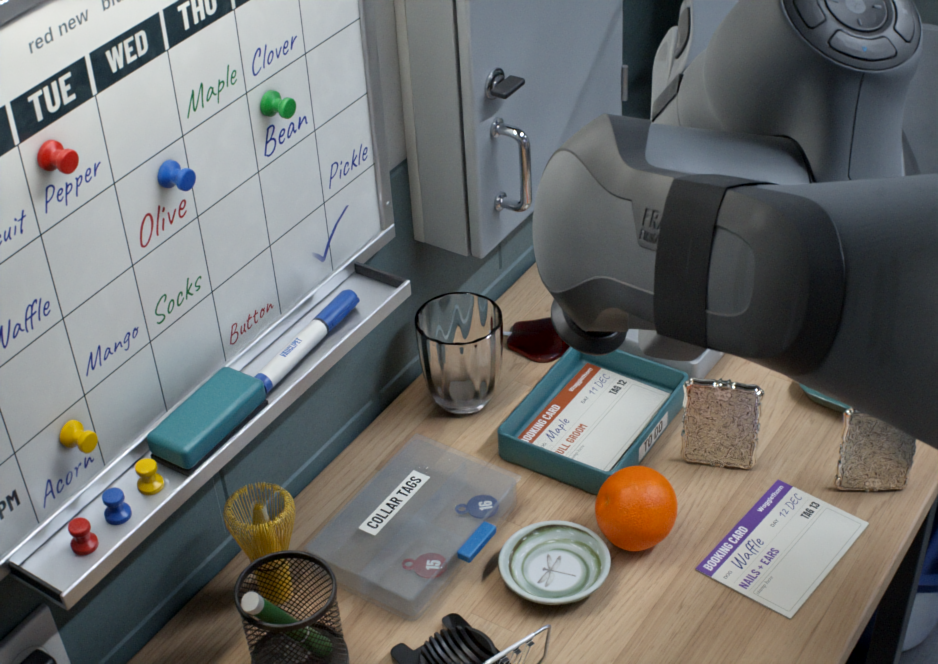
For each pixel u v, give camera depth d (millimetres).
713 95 697
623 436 1374
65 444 1024
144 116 997
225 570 1273
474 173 1301
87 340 1019
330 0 1137
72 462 1044
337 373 1352
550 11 1320
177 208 1060
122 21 947
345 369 1362
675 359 856
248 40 1067
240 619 1226
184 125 1037
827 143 632
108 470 1076
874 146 634
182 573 1235
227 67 1057
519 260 1603
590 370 1454
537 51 1323
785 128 665
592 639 1194
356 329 1207
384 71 1262
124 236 1019
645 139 631
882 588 1231
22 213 924
